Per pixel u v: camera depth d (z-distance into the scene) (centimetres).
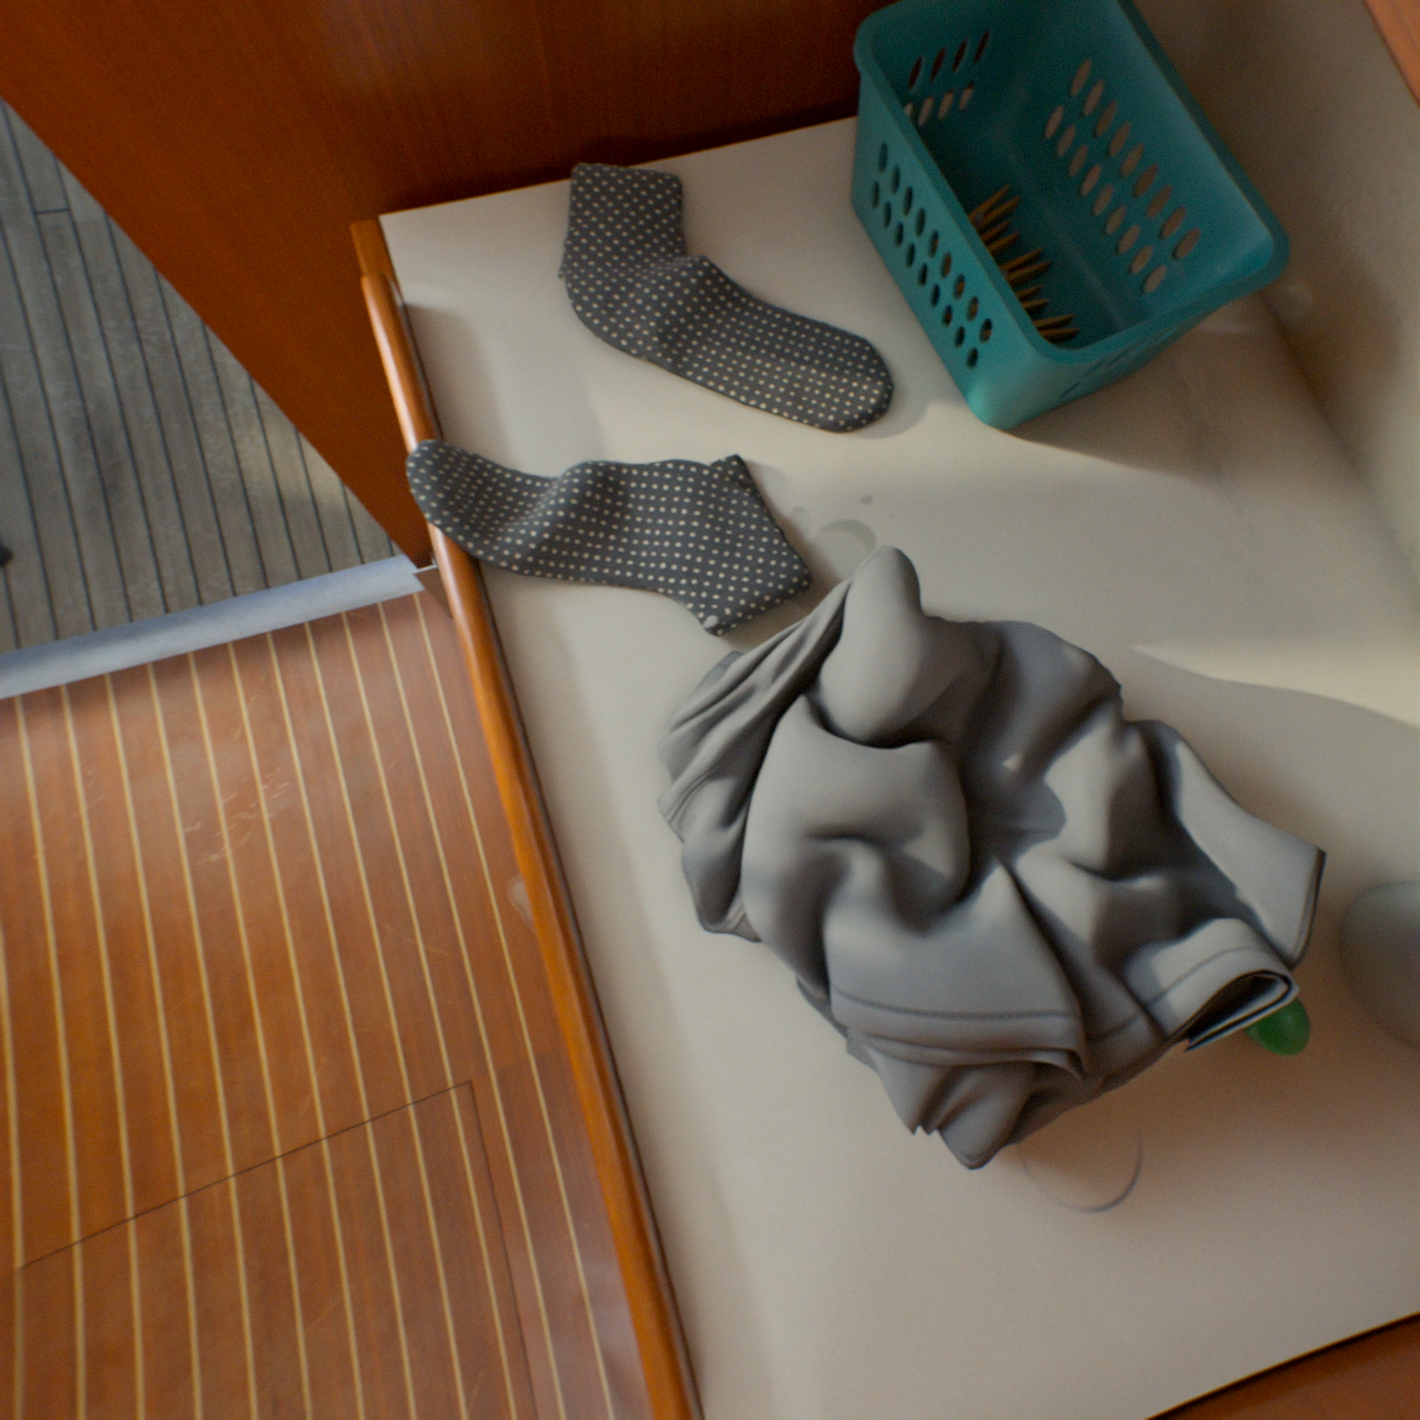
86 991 114.4
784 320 51.7
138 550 129.3
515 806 41.1
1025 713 40.6
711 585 45.8
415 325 50.5
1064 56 50.5
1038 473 51.2
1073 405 52.5
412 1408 106.2
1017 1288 40.4
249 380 137.4
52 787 120.2
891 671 38.0
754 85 57.2
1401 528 51.2
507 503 47.2
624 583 46.9
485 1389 107.1
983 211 53.8
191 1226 109.0
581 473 46.4
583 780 44.6
